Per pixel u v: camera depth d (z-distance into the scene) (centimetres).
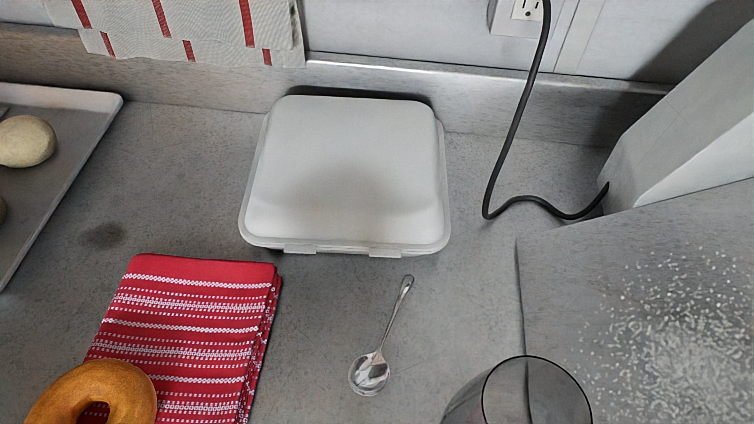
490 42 63.8
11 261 56.2
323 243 54.1
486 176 67.3
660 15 58.9
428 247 54.3
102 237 58.8
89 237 58.7
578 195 65.8
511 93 66.2
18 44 67.9
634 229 52.3
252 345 49.2
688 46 61.5
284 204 52.6
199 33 59.5
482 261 58.8
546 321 51.7
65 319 52.2
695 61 63.0
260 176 54.9
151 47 63.9
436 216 53.7
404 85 66.9
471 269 58.0
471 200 64.6
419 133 60.2
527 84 48.4
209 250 58.2
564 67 65.2
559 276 53.8
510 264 58.7
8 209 60.6
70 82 72.2
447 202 58.4
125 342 49.8
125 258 57.1
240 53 63.5
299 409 47.5
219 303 52.8
